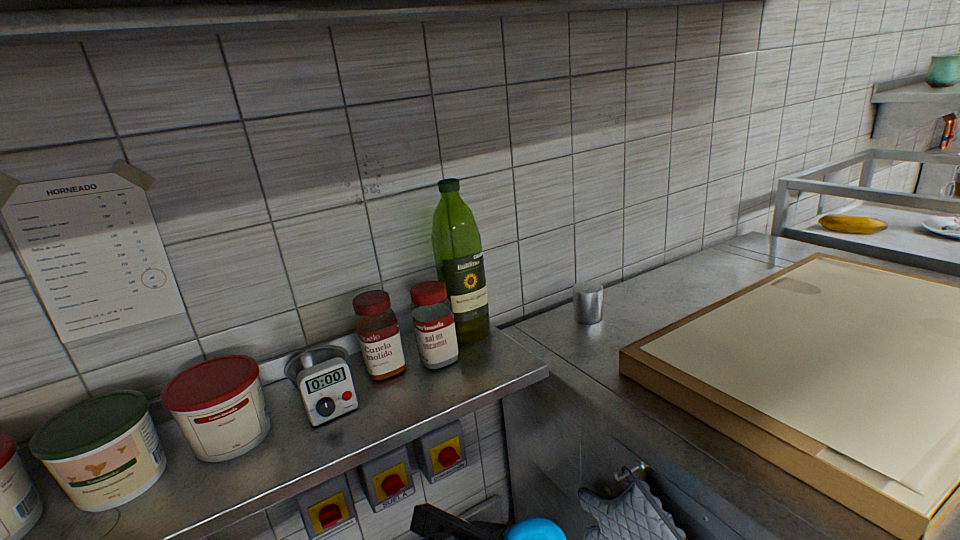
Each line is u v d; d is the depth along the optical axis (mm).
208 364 696
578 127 1003
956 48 1771
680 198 1235
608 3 827
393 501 957
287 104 717
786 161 1428
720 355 770
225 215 719
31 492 589
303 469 628
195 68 647
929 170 1895
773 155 1387
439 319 772
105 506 594
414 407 721
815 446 584
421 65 800
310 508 862
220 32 639
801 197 1532
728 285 1083
